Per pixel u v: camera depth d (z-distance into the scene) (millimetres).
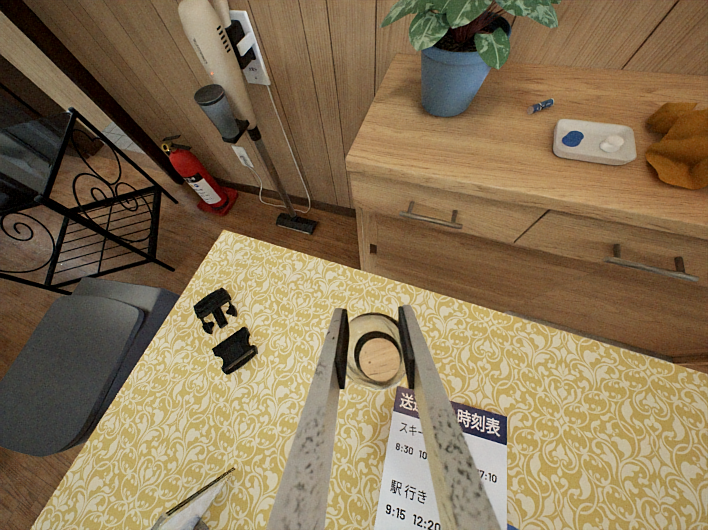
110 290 867
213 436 345
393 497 296
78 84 1051
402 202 559
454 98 459
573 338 350
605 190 396
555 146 425
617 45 484
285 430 339
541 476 293
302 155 1065
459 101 467
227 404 361
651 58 484
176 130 1213
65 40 949
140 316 783
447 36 431
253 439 339
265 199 1479
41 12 873
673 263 452
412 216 526
